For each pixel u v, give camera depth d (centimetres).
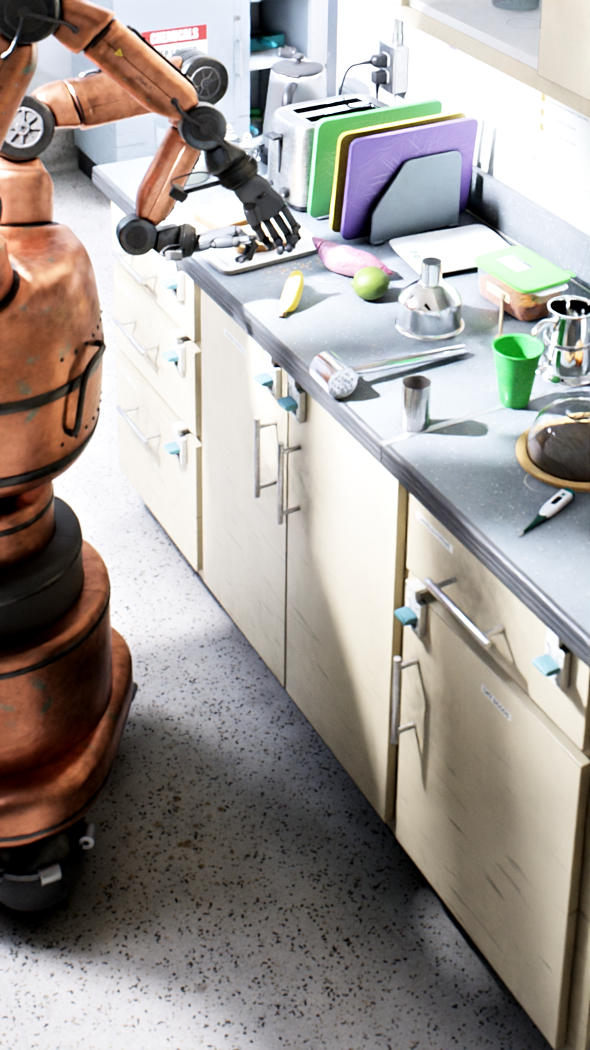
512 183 313.5
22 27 213.1
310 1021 243.0
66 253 242.9
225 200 317.1
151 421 336.6
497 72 311.8
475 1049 239.9
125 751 295.1
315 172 309.7
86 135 550.7
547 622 204.4
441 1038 241.4
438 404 250.0
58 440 241.0
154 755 294.5
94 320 245.8
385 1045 239.7
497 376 249.2
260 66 551.0
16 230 245.8
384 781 261.5
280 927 259.2
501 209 313.7
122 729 274.0
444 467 232.7
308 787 288.9
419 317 269.6
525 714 218.4
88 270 245.7
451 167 311.5
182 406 318.8
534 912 224.3
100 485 377.7
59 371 237.1
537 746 216.9
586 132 289.2
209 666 318.7
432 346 268.3
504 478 230.8
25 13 212.4
